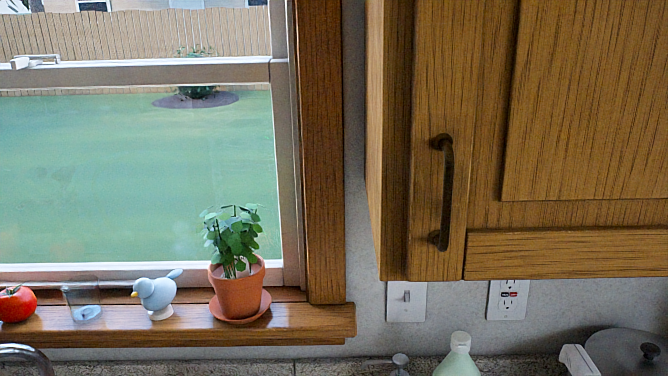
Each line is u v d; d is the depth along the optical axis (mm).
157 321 872
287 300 923
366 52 700
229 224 803
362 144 809
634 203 498
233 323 856
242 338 854
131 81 818
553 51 437
